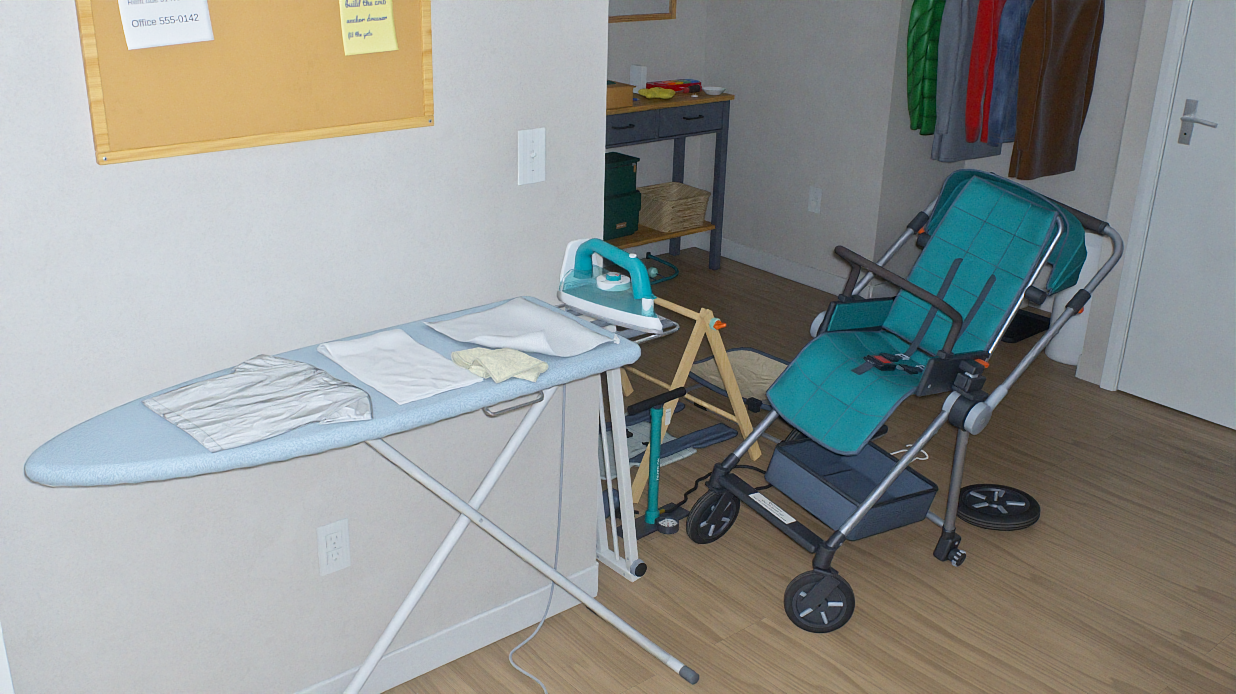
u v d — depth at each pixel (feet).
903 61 15.673
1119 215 13.644
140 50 6.082
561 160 8.169
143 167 6.305
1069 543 10.764
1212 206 12.809
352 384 6.574
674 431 12.722
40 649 6.724
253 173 6.723
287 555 7.646
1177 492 11.761
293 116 6.741
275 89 6.623
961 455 9.600
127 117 6.138
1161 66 12.850
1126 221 13.595
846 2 15.945
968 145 15.966
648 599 9.711
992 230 9.849
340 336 7.421
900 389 9.100
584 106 8.161
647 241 17.033
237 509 7.302
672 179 18.388
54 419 6.390
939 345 9.936
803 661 8.993
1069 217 9.427
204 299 6.753
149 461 5.661
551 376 6.844
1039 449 12.585
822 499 9.688
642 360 14.595
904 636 9.336
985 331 9.656
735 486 9.618
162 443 5.839
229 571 7.395
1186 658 9.173
